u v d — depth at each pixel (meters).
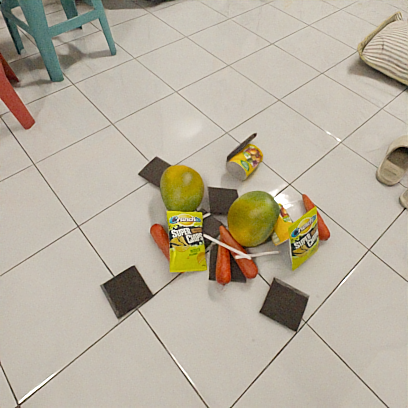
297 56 1.378
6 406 0.620
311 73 1.308
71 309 0.730
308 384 0.661
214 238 0.839
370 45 1.298
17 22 1.106
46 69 1.179
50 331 0.701
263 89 1.231
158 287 0.767
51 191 0.916
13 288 0.752
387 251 0.848
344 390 0.658
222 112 1.143
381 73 1.331
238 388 0.652
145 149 1.024
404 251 0.850
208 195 0.883
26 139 1.030
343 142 1.081
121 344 0.692
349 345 0.708
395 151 1.047
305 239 0.751
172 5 1.605
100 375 0.656
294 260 0.777
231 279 0.782
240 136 1.076
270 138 1.076
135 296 0.739
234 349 0.695
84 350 0.682
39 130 1.056
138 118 1.107
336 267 0.815
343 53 1.409
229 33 1.467
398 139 1.034
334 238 0.864
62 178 0.944
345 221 0.897
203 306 0.746
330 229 0.880
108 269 0.788
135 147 1.028
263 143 1.061
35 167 0.964
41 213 0.873
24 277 0.768
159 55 1.338
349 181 0.982
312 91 1.238
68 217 0.869
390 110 1.191
